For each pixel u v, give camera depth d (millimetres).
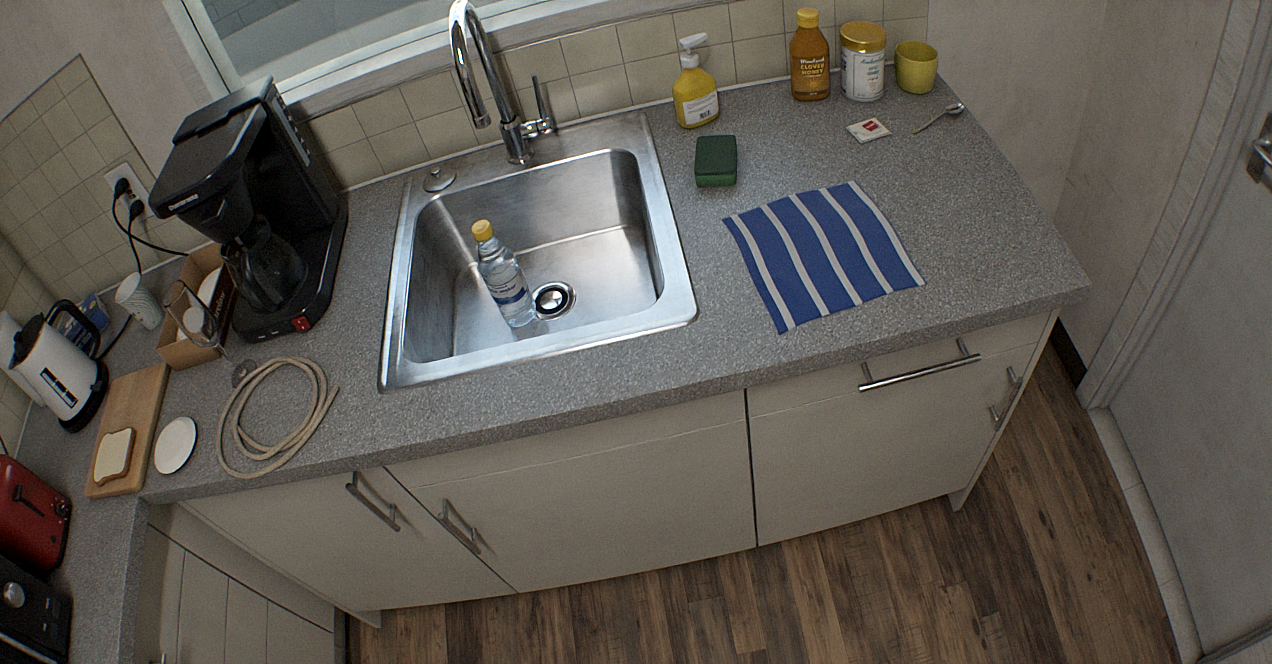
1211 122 902
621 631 1565
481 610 1643
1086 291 860
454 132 1213
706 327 915
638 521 1269
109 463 911
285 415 945
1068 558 1442
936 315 865
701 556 1475
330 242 1106
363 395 942
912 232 957
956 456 1312
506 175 1181
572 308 1200
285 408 953
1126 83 1158
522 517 1186
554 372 911
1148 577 1344
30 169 962
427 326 1101
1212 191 1010
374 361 977
